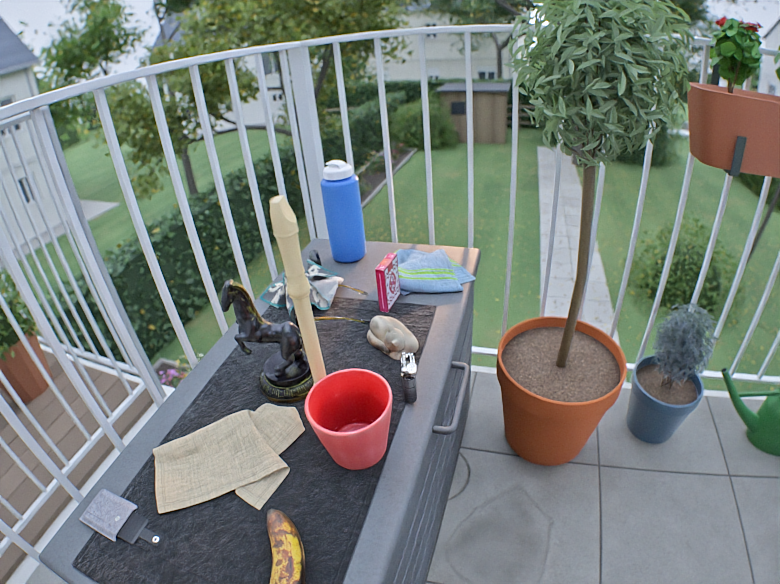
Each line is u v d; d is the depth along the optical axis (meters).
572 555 0.856
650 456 1.043
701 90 0.650
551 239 1.081
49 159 0.450
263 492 0.503
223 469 0.530
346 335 0.769
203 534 0.454
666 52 0.531
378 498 0.495
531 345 1.097
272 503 0.492
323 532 0.456
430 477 0.704
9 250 0.413
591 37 0.540
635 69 0.535
